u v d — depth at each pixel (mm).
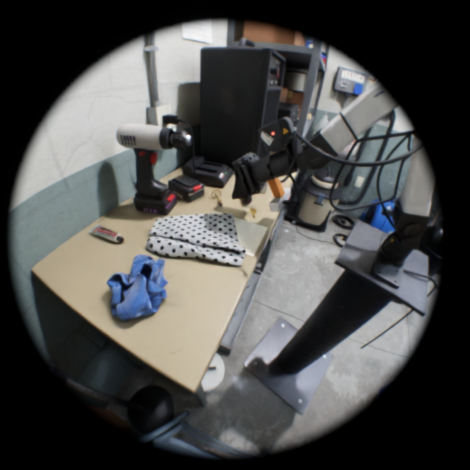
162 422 802
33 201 365
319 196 1687
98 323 322
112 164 532
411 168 319
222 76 589
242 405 903
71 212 464
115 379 858
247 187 504
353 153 1728
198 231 503
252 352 1109
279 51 924
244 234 520
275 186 478
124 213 568
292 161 384
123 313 308
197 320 341
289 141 386
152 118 580
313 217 1873
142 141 434
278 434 797
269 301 1368
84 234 492
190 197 610
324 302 637
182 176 646
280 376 1002
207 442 655
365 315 506
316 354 751
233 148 737
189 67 659
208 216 569
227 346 1059
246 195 533
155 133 424
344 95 1575
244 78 570
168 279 403
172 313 348
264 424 836
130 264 427
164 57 539
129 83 477
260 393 947
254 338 1172
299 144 411
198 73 718
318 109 1751
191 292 383
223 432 806
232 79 585
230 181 755
